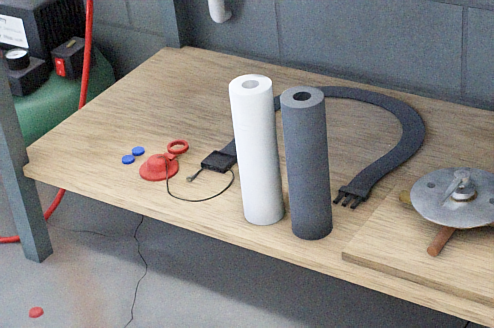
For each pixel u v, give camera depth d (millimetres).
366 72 2008
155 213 1679
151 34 2288
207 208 1664
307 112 1434
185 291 1823
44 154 1854
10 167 1809
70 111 2124
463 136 1774
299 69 2101
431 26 1868
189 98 1979
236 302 1785
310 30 2029
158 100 1984
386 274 1483
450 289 1429
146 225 2003
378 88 1943
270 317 1744
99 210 2062
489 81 1863
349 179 1696
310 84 1981
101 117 1949
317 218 1542
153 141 1857
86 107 1988
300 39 2056
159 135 1873
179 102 1970
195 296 1809
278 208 1604
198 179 1738
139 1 2252
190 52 2146
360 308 1742
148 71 2091
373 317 1720
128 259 1917
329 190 1539
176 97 1988
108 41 2380
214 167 1761
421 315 1714
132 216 2033
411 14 1878
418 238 1518
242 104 1485
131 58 2368
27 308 1825
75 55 2111
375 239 1526
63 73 2120
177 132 1876
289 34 2065
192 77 2051
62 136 1903
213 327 1737
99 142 1872
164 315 1774
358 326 1705
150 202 1694
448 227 1496
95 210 2063
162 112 1943
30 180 1851
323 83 1980
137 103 1982
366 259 1490
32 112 2094
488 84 1867
